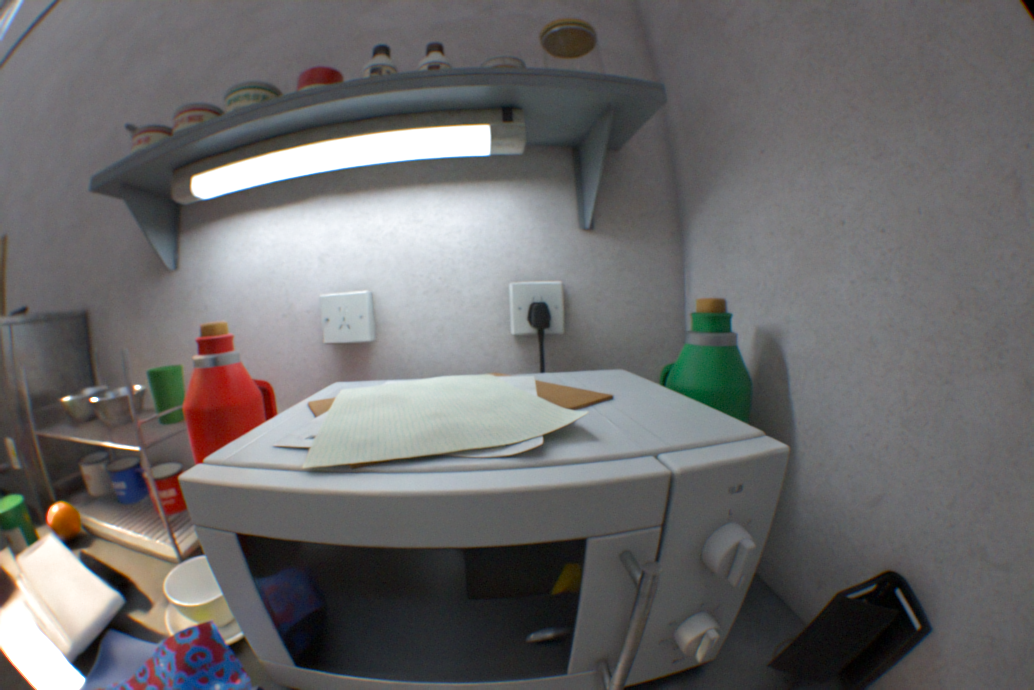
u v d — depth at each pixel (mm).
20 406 373
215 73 528
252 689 213
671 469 212
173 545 397
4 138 447
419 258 608
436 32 537
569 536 209
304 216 592
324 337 588
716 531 210
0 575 167
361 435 285
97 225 568
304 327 621
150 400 637
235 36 512
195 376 399
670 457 224
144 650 210
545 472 222
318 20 520
